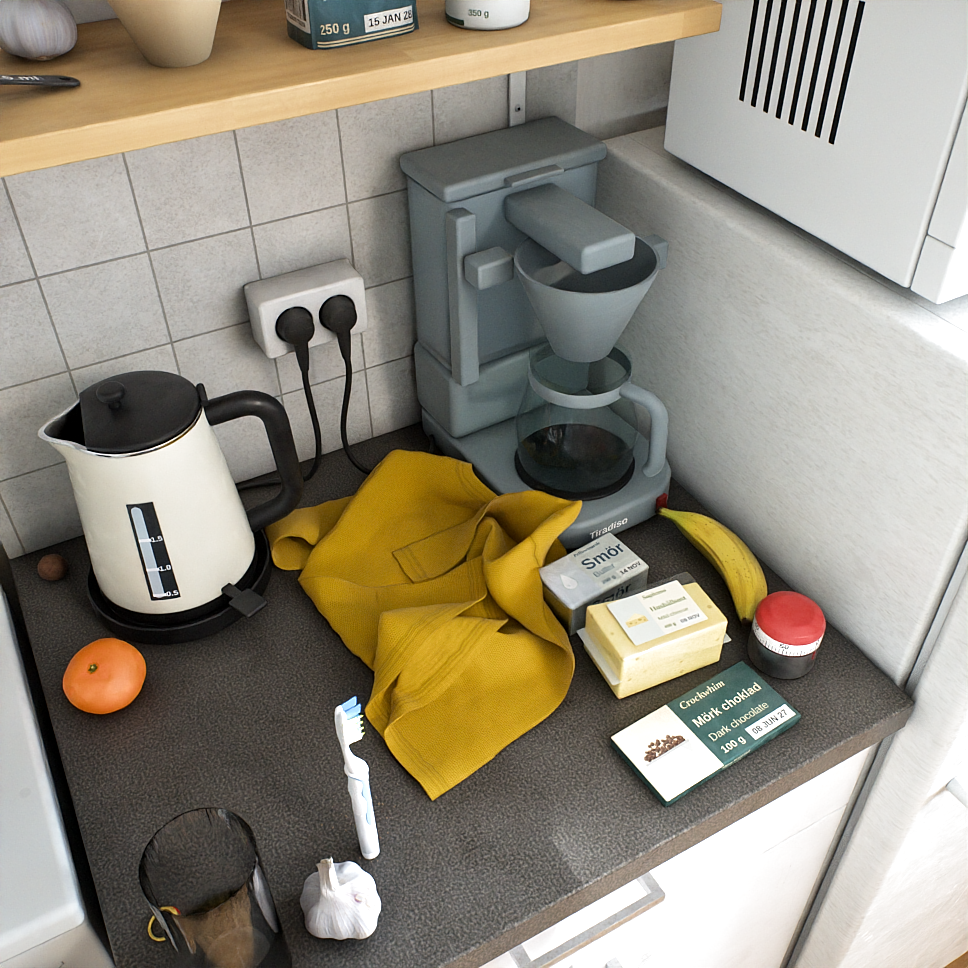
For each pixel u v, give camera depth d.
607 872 0.780
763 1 0.827
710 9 0.815
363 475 1.145
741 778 0.841
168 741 0.876
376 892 0.740
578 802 0.826
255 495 1.121
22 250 0.873
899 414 0.810
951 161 0.720
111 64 0.724
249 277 0.995
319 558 1.031
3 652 0.931
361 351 1.114
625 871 0.792
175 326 0.986
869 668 0.927
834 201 0.830
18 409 0.956
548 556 1.032
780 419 0.944
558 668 0.926
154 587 0.924
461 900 0.764
